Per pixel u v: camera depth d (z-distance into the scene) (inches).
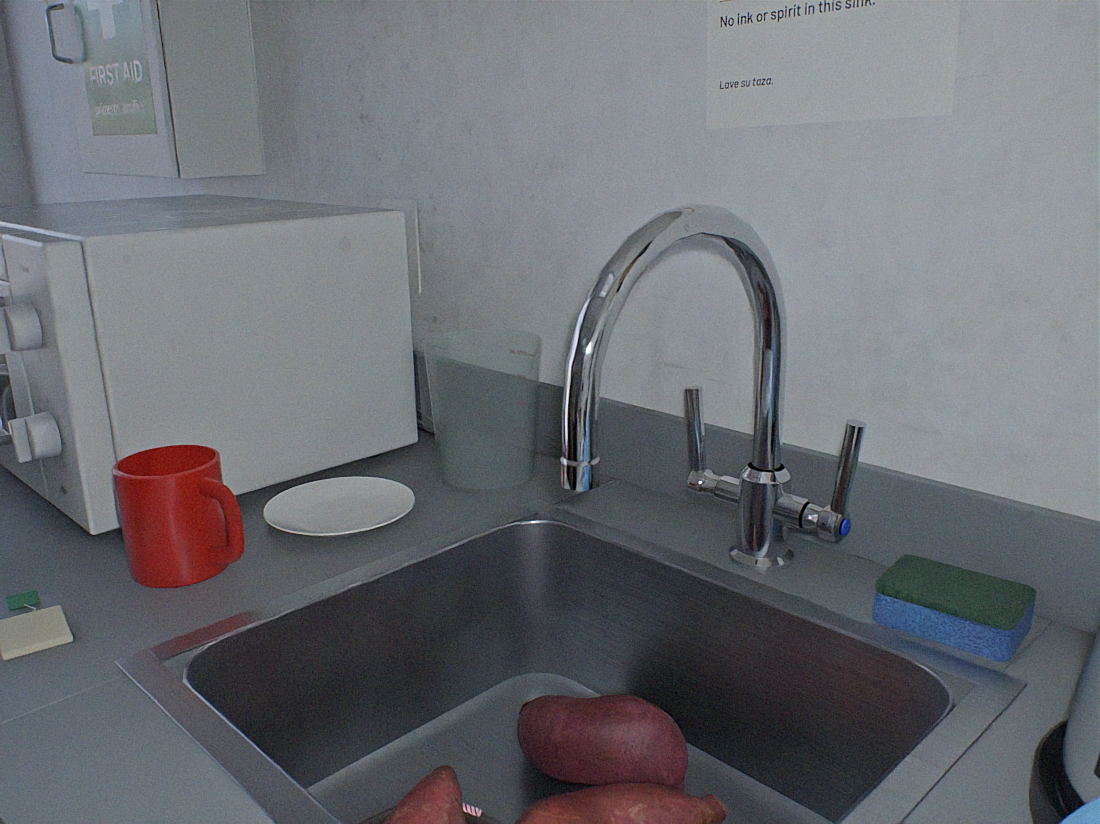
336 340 37.43
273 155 53.55
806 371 31.69
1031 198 25.52
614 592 32.50
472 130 41.05
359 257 37.41
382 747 31.15
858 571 30.02
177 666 26.05
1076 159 24.55
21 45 79.04
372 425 39.50
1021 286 26.20
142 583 29.71
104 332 31.09
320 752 29.44
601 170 36.26
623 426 37.34
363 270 37.67
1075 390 25.77
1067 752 18.78
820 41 28.83
